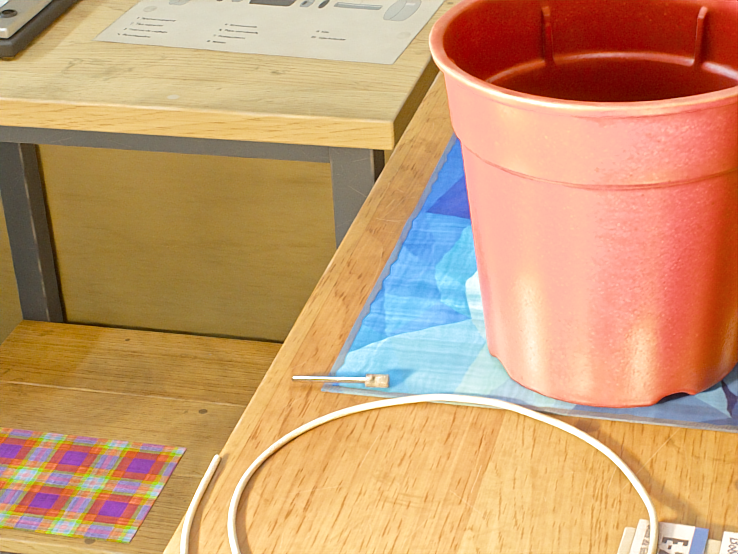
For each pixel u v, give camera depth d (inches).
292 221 87.89
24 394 85.18
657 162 27.87
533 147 28.27
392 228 37.59
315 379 32.08
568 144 27.91
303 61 61.63
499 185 29.48
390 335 33.63
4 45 62.73
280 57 62.07
